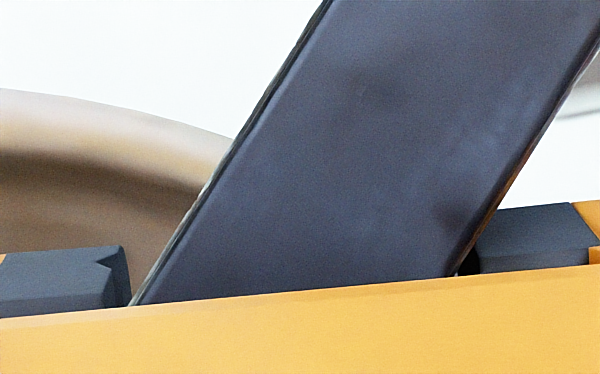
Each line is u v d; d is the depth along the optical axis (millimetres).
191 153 244
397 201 104
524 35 105
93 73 372
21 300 115
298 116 104
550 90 104
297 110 104
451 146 104
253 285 104
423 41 105
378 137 104
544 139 407
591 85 412
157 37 378
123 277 129
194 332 75
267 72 386
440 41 105
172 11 380
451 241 104
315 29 105
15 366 72
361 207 104
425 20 105
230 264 104
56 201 268
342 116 104
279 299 80
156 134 243
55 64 370
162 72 377
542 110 104
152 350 73
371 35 105
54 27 371
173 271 104
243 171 104
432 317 74
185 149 244
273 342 72
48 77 369
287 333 73
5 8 367
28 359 73
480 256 116
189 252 104
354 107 104
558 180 407
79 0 373
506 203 402
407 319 74
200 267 104
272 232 104
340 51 105
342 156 104
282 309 77
